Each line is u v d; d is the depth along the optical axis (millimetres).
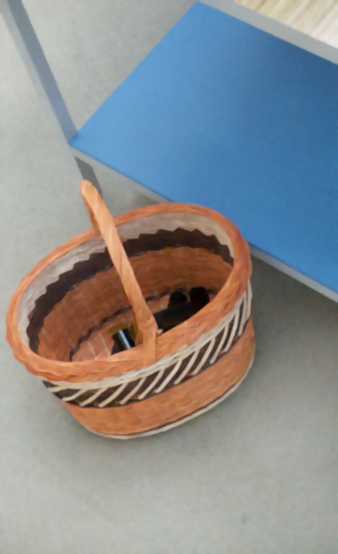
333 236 2379
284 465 2421
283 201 2439
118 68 2987
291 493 2390
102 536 2420
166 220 2442
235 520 2385
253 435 2463
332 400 2468
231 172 2495
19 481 2510
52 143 2914
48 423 2561
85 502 2461
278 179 2466
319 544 2331
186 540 2384
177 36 2695
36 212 2826
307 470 2407
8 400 2605
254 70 2610
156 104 2615
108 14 3078
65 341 2571
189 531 2392
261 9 1766
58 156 2892
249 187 2470
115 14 3073
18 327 2362
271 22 1764
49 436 2547
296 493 2388
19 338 2327
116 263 2136
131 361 2266
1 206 2853
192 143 2548
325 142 2488
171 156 2542
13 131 2953
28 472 2516
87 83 2982
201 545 2373
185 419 2492
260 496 2399
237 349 2422
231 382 2481
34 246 2782
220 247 2451
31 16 3123
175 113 2594
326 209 2411
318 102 2539
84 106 2949
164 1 3064
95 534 2425
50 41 3070
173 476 2453
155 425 2467
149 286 2598
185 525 2399
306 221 2407
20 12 2331
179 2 3053
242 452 2450
